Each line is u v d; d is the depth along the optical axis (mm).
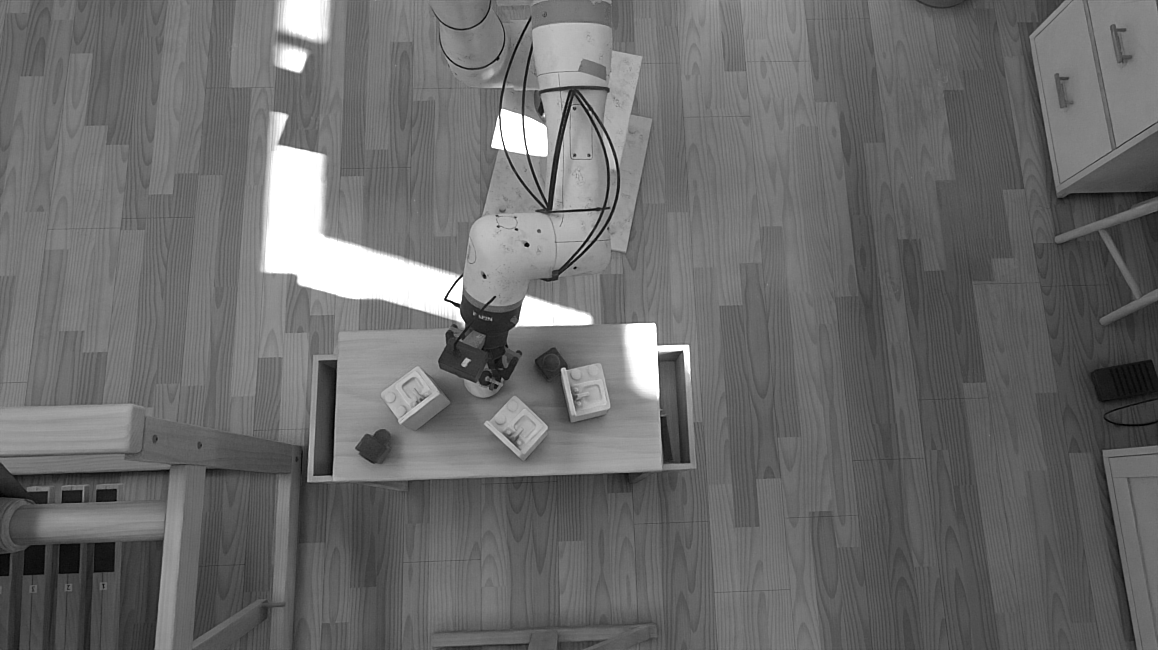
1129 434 2043
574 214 1191
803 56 2257
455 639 1829
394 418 1415
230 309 2030
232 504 1921
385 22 2232
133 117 2139
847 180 2175
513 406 1331
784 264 2113
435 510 1936
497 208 2105
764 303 2086
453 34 1340
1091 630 1930
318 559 1900
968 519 1979
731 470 1985
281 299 2041
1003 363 2074
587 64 1150
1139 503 1854
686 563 1930
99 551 1703
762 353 2056
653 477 1973
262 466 1694
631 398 1439
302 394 1988
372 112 2168
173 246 2062
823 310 2088
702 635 1893
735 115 2207
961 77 2260
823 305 2091
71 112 2135
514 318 1251
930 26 2294
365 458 1357
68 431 1179
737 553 1939
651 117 2196
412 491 1944
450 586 1897
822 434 2014
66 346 1993
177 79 2169
